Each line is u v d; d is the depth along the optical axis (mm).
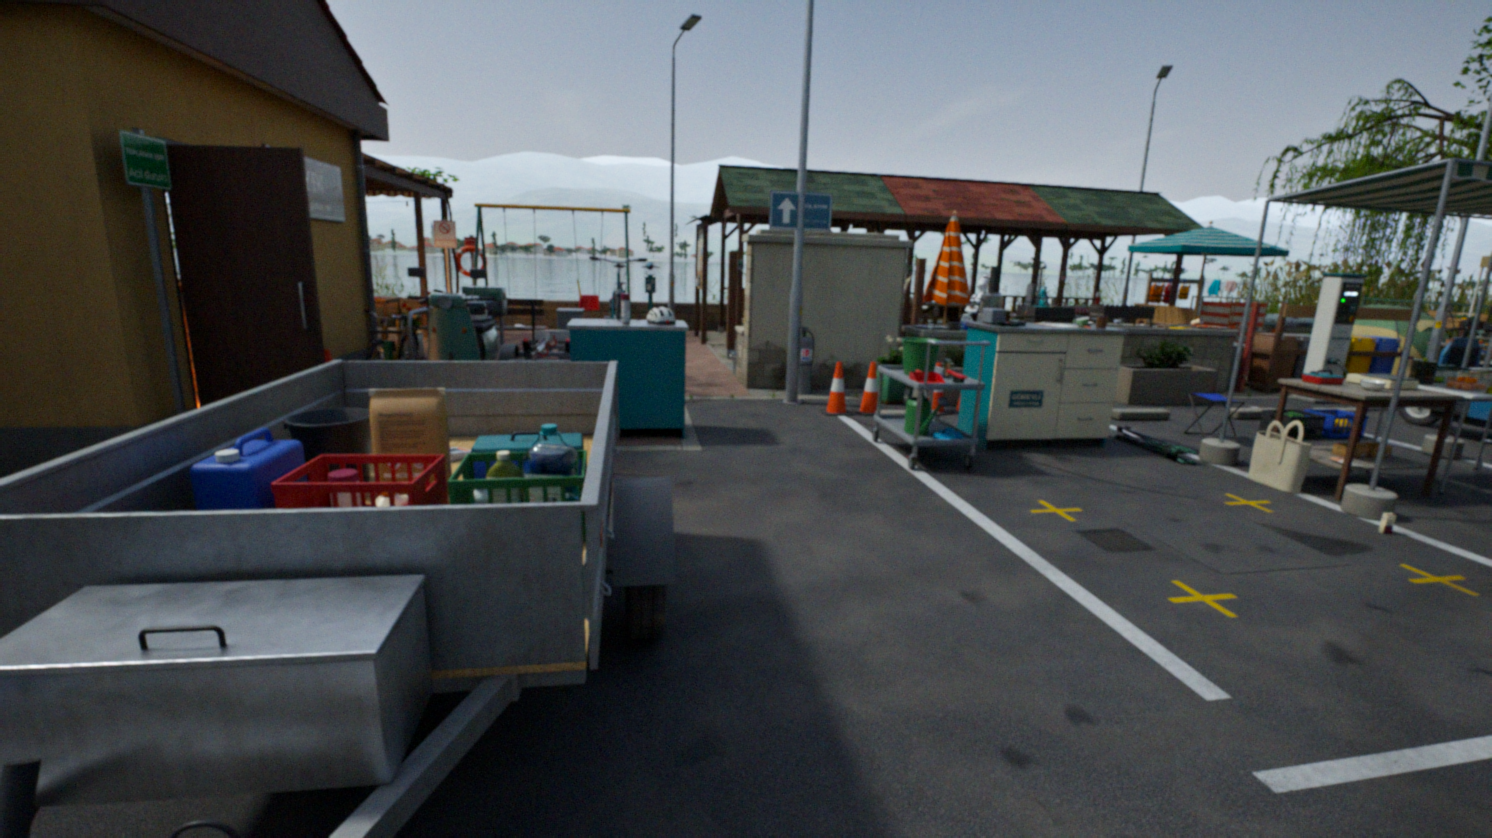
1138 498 4272
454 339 5303
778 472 4580
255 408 2398
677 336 5161
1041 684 2307
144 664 1019
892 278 7526
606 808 1727
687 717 2090
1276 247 9238
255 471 1922
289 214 4352
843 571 3129
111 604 1179
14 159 3580
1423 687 2321
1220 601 2932
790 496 4116
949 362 5001
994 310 5303
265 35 4920
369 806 1099
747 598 2849
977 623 2701
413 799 1159
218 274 4402
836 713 2130
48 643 1053
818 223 6490
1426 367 4643
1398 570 3289
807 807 1752
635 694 2192
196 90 4544
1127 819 1733
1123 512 4011
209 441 2127
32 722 1017
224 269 4398
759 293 7316
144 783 1070
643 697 2179
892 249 7447
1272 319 14030
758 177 11349
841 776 1864
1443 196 3639
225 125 4890
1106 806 1775
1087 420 5393
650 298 12501
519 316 13020
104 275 3790
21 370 3828
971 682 2309
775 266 7276
